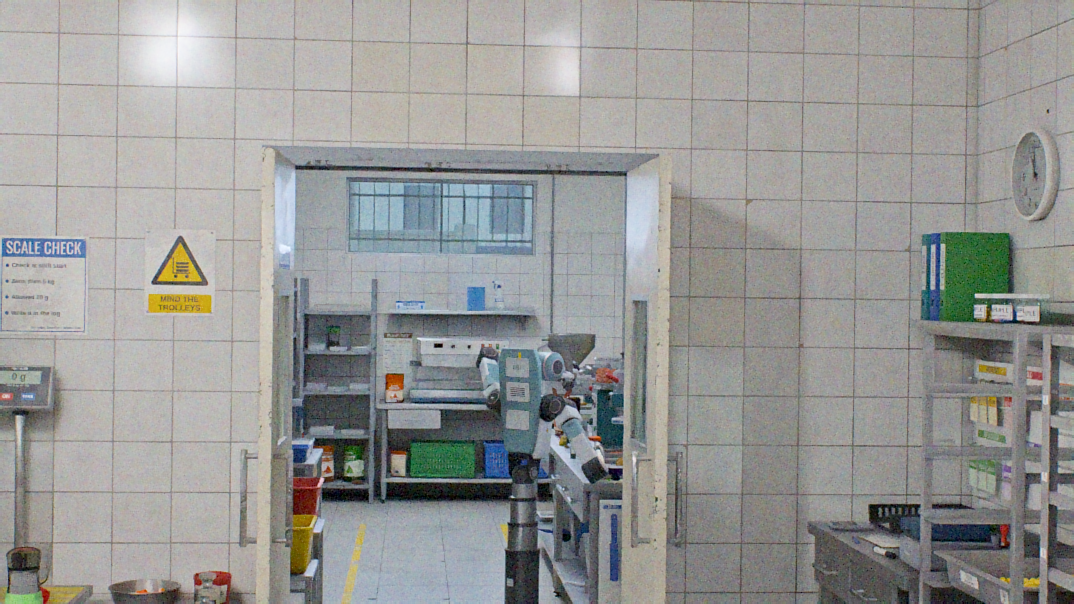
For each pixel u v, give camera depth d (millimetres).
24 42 5094
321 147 5170
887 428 5335
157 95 5129
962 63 5350
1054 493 3466
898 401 5337
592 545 6709
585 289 12490
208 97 5143
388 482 12370
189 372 5142
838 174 5317
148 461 5132
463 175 12409
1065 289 4611
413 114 5198
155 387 5133
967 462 5358
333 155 5173
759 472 5299
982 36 5319
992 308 4765
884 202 5332
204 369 5146
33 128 5097
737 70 5287
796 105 5304
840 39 5315
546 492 12472
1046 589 3474
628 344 5160
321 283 12319
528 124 5230
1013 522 3546
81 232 5111
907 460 5342
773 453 5303
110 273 5120
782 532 5306
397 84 5193
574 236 12481
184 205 5138
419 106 5200
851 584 4763
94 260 5115
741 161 5289
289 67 5164
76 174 5109
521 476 6771
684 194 5274
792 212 5304
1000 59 5152
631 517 4680
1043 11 4802
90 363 5116
